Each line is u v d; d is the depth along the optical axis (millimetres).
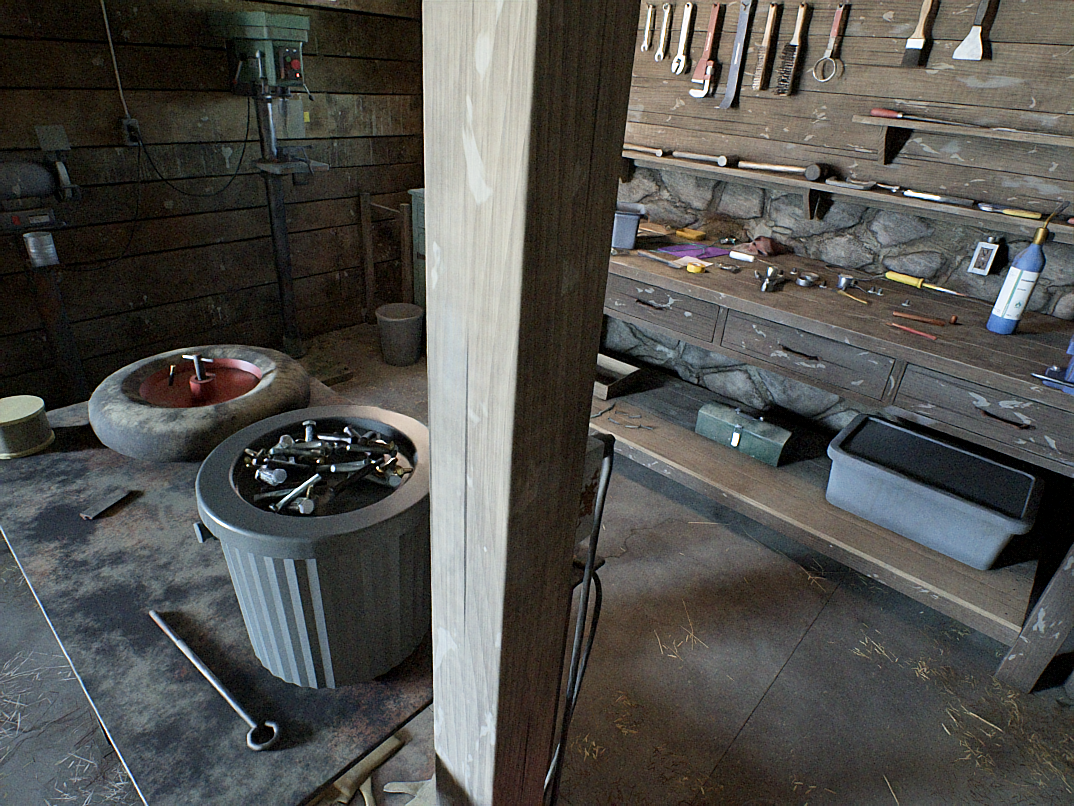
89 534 903
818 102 2270
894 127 2104
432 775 1246
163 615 784
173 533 918
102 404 1068
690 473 2352
